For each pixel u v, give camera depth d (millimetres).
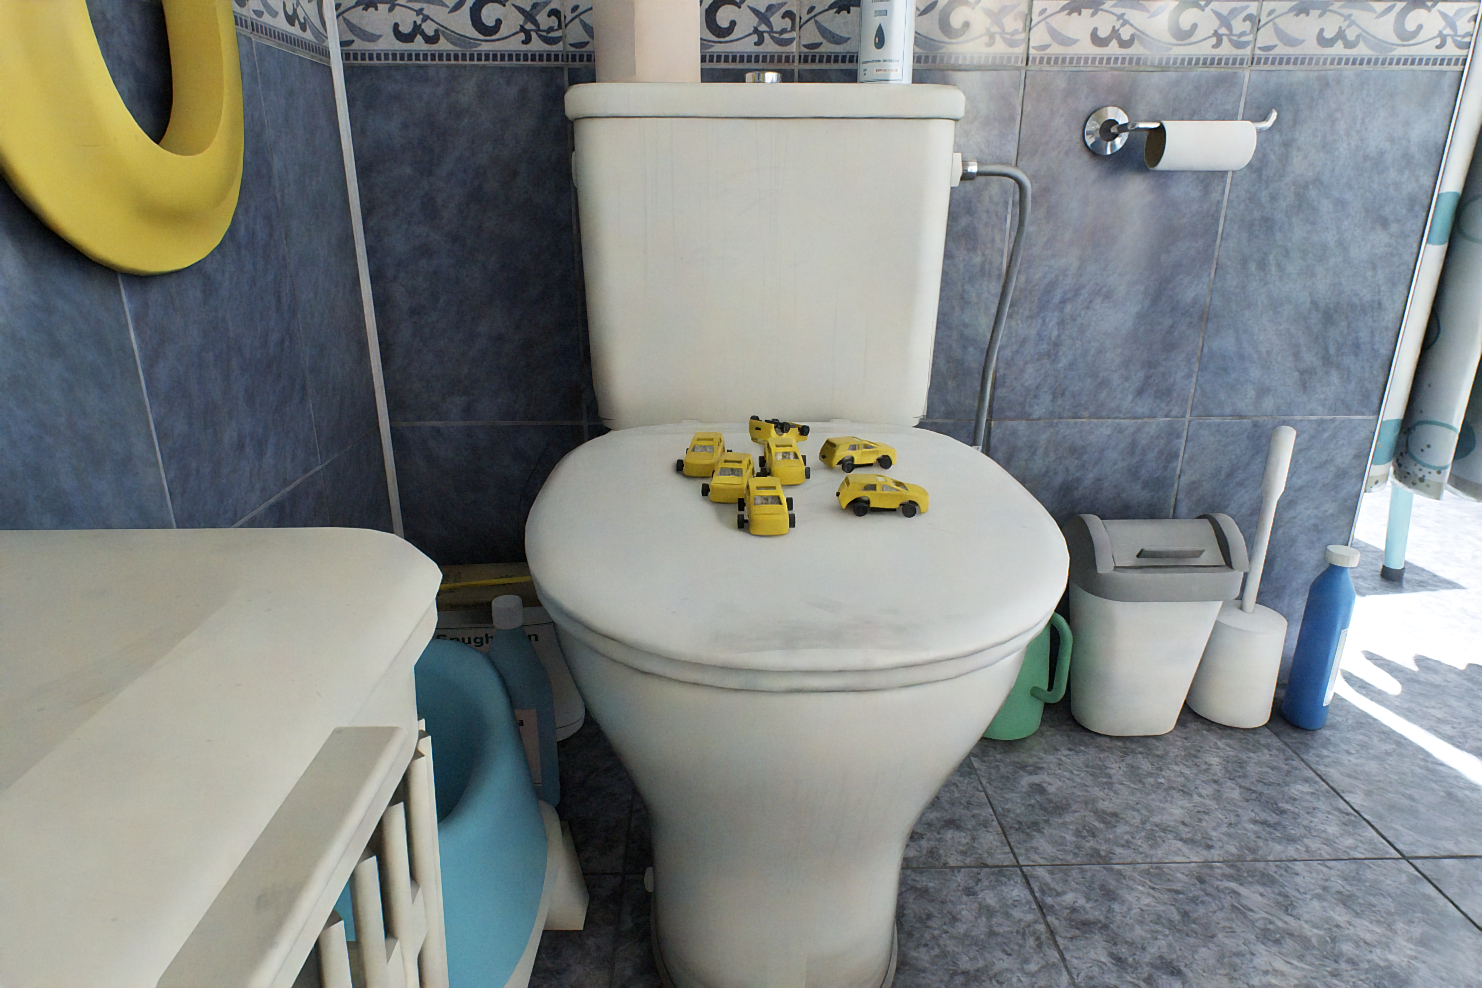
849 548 528
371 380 1047
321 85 918
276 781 219
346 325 975
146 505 627
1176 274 1048
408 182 991
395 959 331
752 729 473
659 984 763
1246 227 1032
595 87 803
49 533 359
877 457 678
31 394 522
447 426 1083
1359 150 1008
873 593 473
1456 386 1108
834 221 851
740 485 598
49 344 536
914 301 880
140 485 621
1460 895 860
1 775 199
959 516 584
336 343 949
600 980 766
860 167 835
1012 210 1019
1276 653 1102
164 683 239
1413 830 948
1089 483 1130
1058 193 1014
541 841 698
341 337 962
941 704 481
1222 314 1065
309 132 889
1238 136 915
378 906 301
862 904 664
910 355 899
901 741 484
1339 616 1070
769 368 900
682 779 524
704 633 440
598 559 520
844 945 677
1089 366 1081
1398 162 1013
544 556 535
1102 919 831
